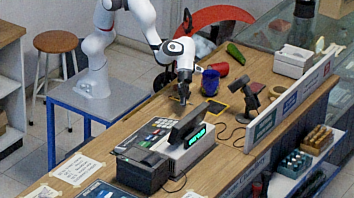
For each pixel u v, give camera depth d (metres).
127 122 4.207
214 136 3.979
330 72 4.499
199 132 3.836
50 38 5.679
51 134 4.942
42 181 3.815
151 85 6.316
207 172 3.827
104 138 4.093
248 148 3.922
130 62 6.631
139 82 6.360
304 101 4.313
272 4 5.937
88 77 4.738
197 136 3.833
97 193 3.724
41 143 5.711
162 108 4.307
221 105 4.308
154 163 3.663
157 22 6.554
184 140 3.777
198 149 3.884
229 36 5.739
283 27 4.910
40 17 6.067
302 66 4.433
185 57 4.217
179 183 3.764
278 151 4.264
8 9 5.758
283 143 4.282
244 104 4.310
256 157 3.926
